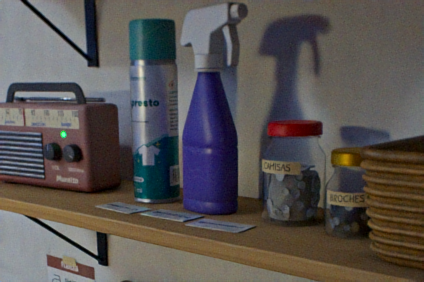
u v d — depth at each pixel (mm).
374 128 859
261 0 935
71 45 1154
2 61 1383
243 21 962
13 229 1483
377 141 860
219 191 883
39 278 1452
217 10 832
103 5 1149
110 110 1056
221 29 843
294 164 800
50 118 1066
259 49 953
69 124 1043
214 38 855
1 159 1159
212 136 867
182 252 1140
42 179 1109
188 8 1025
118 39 1141
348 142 888
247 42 965
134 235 857
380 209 647
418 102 814
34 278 1466
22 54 1332
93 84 1207
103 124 1049
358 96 865
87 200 1013
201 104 873
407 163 611
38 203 998
